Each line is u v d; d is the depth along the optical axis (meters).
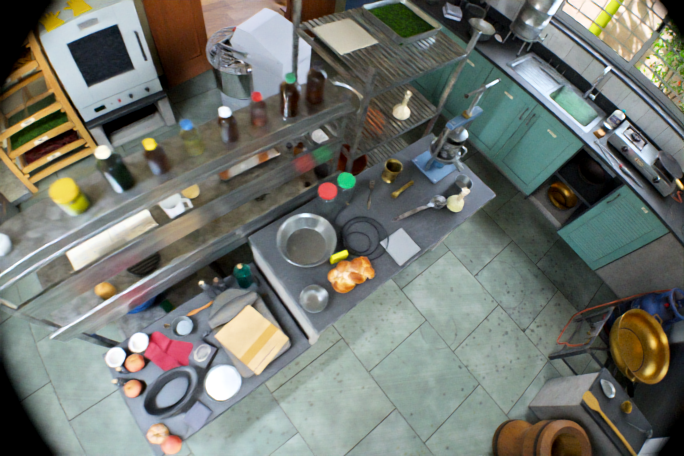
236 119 1.175
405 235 1.693
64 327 1.122
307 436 1.893
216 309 1.592
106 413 1.733
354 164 2.129
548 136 2.566
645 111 2.341
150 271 1.348
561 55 2.654
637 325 2.082
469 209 1.854
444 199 1.819
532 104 2.528
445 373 2.207
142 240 1.105
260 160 1.723
